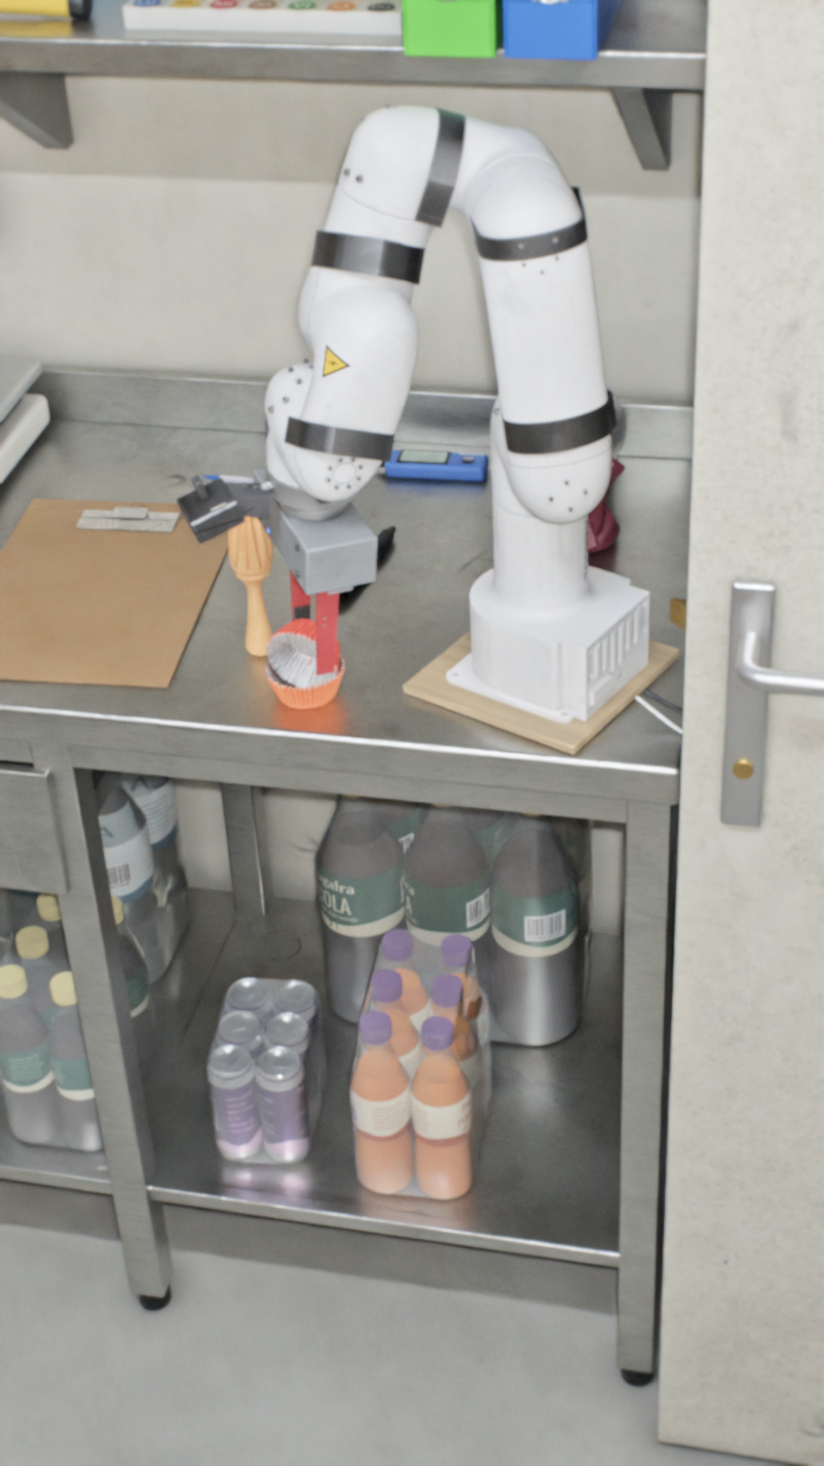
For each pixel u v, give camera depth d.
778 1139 1.910
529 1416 2.250
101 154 2.150
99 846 2.026
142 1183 2.258
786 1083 1.868
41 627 1.965
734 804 1.695
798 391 1.485
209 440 2.266
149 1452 2.236
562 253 1.499
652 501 2.111
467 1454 2.215
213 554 2.061
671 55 1.694
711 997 1.830
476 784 1.798
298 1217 2.247
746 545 1.565
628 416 2.165
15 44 1.814
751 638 1.592
